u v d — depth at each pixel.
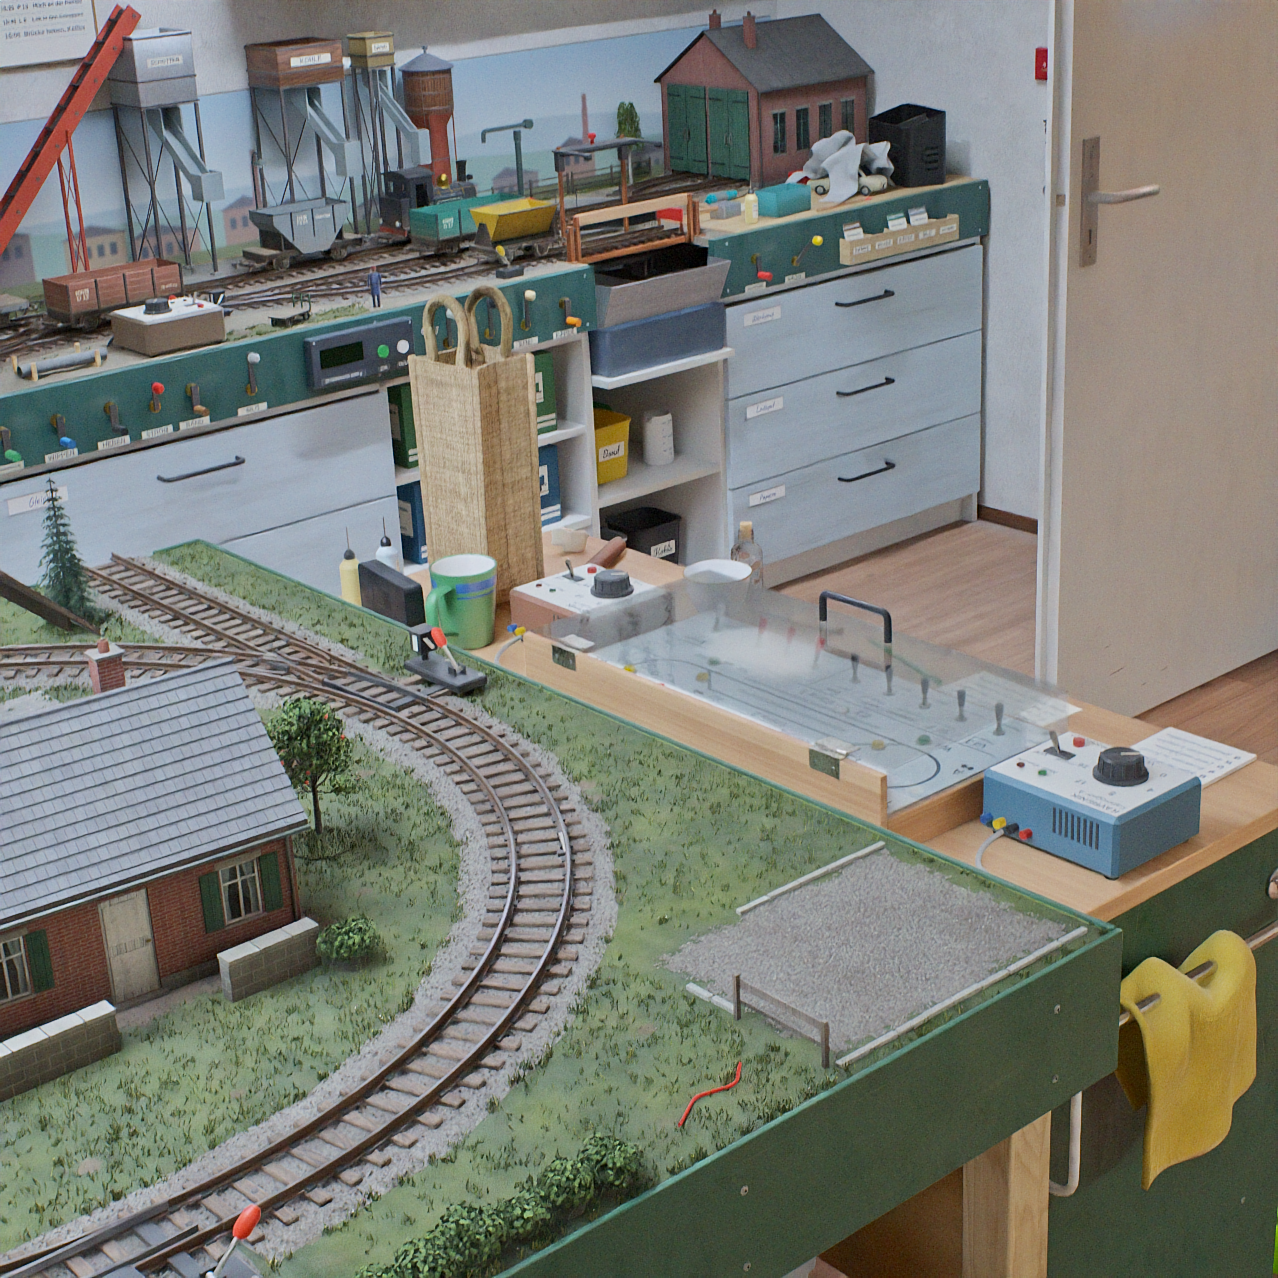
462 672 2.328
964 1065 1.677
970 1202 1.887
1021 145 5.012
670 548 4.891
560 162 4.488
